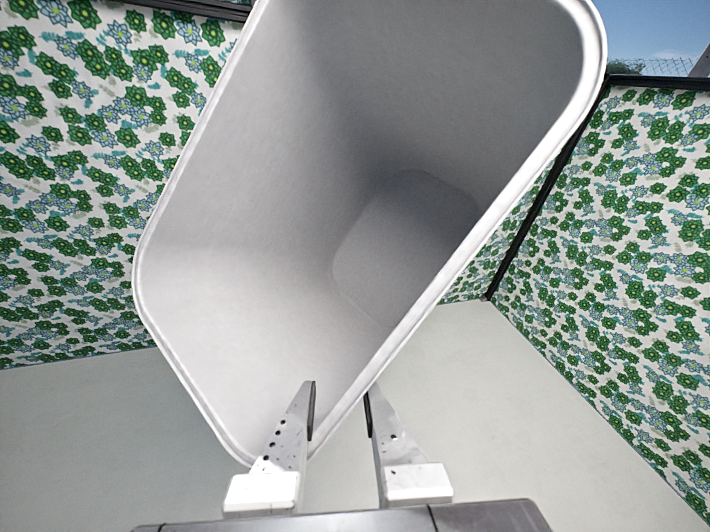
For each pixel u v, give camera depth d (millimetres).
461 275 934
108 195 495
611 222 657
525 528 82
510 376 777
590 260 706
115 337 678
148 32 391
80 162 456
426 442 610
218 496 497
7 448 520
